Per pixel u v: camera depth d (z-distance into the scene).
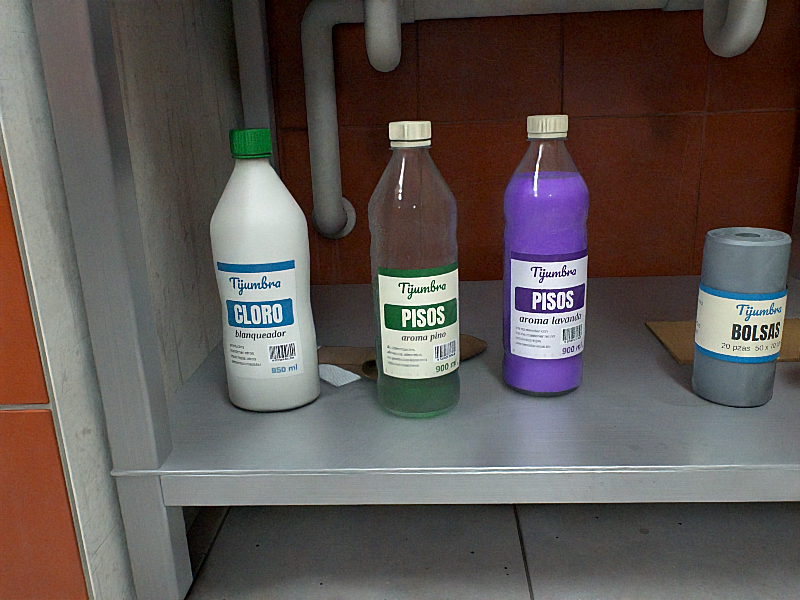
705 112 1.014
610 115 1.020
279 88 1.031
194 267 0.816
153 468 0.568
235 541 0.757
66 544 0.544
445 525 0.769
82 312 0.557
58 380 0.520
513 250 0.639
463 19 0.992
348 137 1.047
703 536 0.732
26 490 0.531
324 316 0.937
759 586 0.658
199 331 0.828
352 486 0.561
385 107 1.032
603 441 0.583
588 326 0.856
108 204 0.506
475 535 0.750
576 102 1.017
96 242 0.515
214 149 0.901
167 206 0.739
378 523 0.778
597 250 1.078
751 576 0.671
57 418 0.519
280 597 0.670
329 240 1.094
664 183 1.044
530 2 0.916
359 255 1.099
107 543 0.589
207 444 0.606
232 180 0.620
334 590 0.676
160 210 0.720
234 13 0.944
